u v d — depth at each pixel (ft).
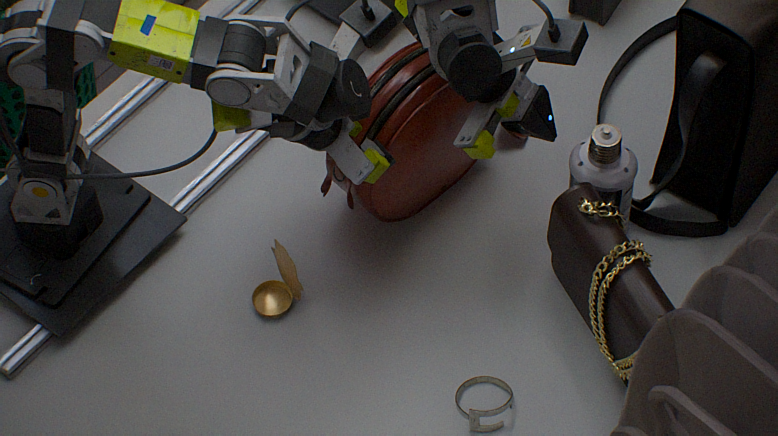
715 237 6.617
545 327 6.412
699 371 2.990
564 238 6.219
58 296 6.415
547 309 6.456
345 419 6.219
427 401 6.251
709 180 6.529
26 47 5.607
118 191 6.680
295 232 6.688
